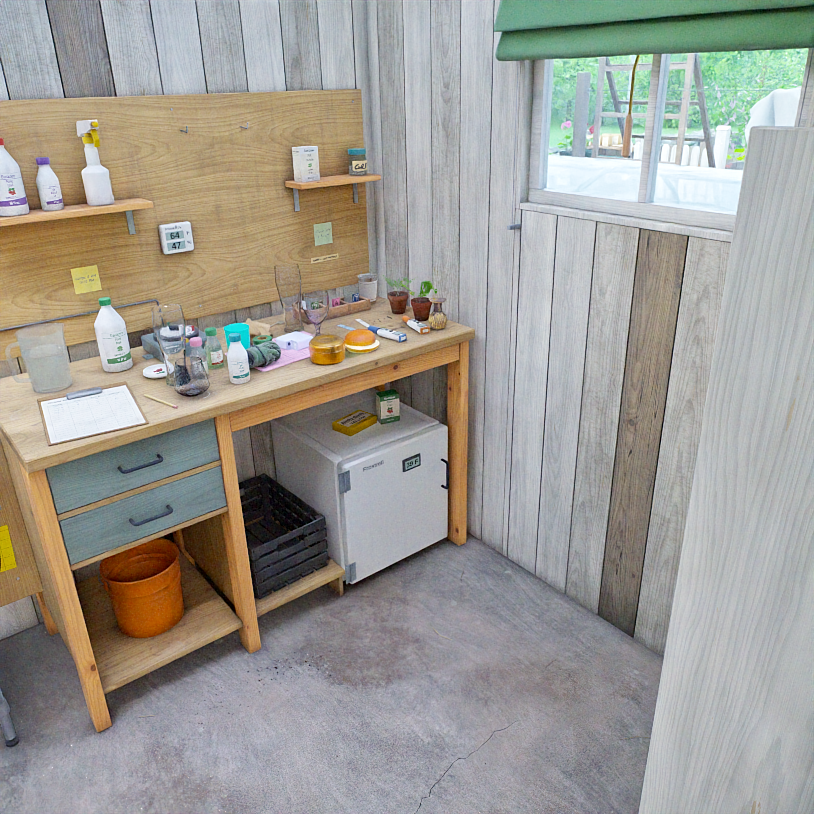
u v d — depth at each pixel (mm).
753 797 955
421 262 2625
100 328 2060
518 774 1868
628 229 1907
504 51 1953
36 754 1955
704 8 1509
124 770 1903
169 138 2186
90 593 2382
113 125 2078
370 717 2045
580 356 2157
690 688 989
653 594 2189
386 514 2527
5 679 2205
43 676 2213
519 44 1914
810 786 881
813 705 847
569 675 2172
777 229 730
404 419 2643
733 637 910
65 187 2050
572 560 2430
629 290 1957
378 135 2618
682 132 4046
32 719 2062
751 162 732
